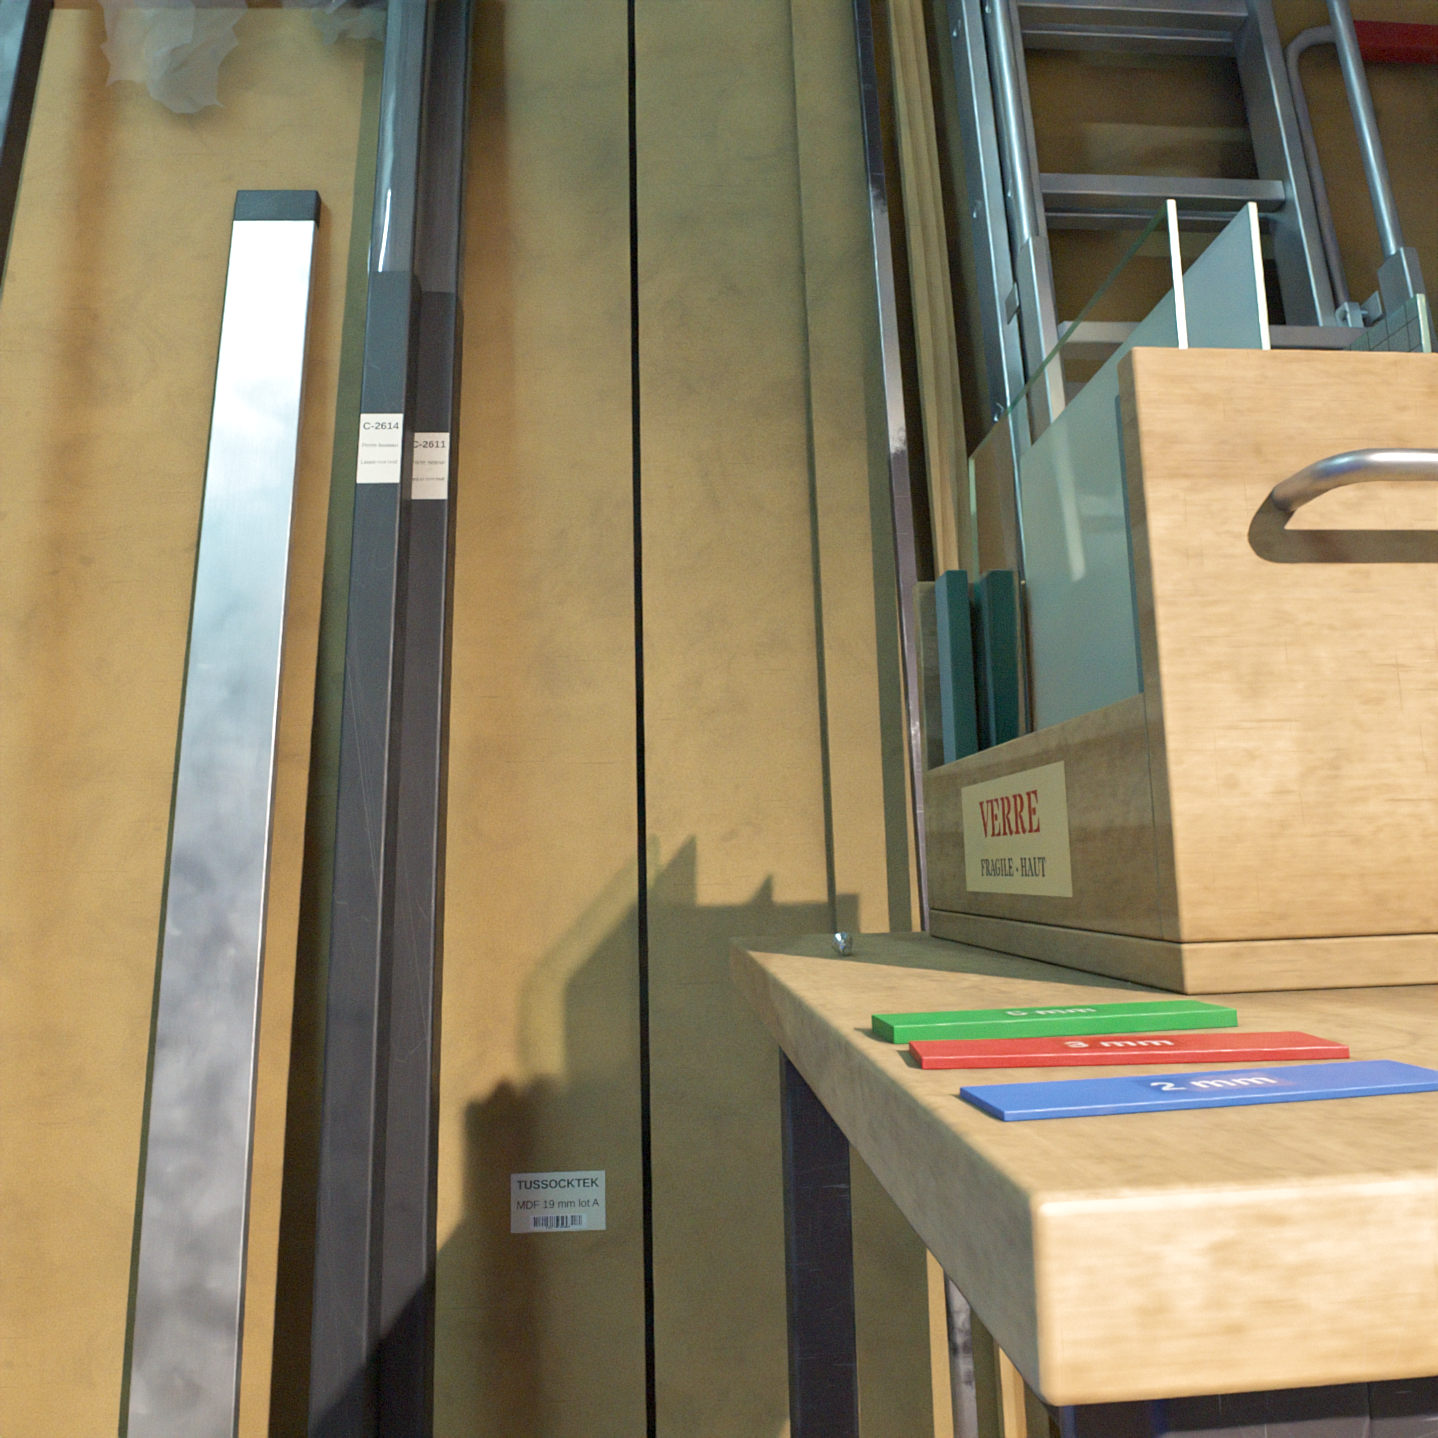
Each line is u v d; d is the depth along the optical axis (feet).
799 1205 2.218
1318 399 1.320
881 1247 3.684
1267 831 1.240
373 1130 3.172
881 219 4.308
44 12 4.206
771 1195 3.759
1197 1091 0.683
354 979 3.270
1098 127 4.610
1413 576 1.295
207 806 3.709
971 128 4.353
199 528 4.103
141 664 3.990
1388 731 1.265
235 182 4.394
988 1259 0.564
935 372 4.182
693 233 4.466
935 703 2.365
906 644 3.901
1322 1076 0.716
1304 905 1.230
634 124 4.702
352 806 3.398
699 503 4.237
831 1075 1.067
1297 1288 0.501
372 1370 3.069
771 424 4.319
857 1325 3.631
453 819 3.947
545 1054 3.807
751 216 4.497
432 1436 3.245
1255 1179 0.516
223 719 3.786
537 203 4.452
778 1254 3.723
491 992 3.837
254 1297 3.599
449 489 3.865
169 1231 3.374
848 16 4.647
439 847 3.574
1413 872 1.243
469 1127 3.746
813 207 4.450
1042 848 1.647
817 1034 1.155
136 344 4.233
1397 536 1.301
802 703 4.106
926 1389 3.603
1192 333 1.622
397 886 3.509
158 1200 3.394
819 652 4.148
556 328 4.347
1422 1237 0.508
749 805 4.019
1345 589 1.287
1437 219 4.625
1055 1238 0.498
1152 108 4.646
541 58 4.589
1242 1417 0.585
